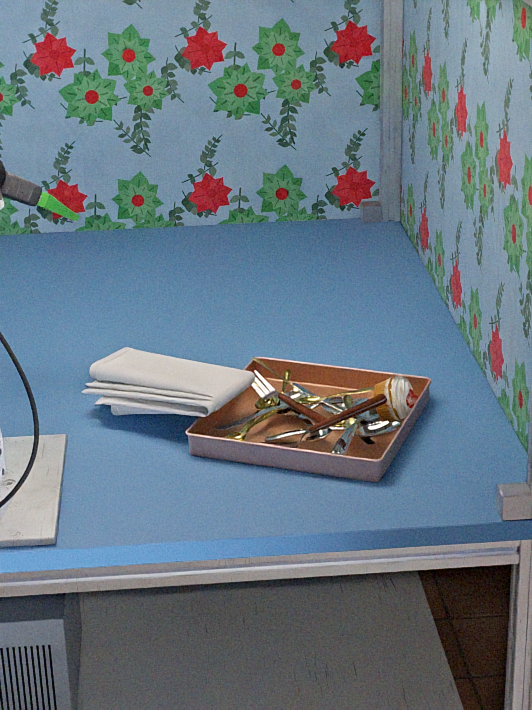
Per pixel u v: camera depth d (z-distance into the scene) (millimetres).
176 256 2821
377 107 2933
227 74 2882
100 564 1807
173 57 2860
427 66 2596
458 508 1866
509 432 2067
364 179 2991
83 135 2907
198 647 2723
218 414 2124
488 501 1881
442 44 2447
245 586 2917
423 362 2308
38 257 2836
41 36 2823
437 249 2595
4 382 2276
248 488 1930
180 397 2068
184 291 2638
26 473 1702
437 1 2471
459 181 2368
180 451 2037
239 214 2999
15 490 1709
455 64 2349
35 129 2894
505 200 2053
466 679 2993
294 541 1817
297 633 2758
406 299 2571
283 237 2914
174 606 2856
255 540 1812
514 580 1909
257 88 2898
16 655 2405
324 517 1853
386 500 1890
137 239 2925
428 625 2772
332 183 2989
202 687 2607
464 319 2388
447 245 2499
